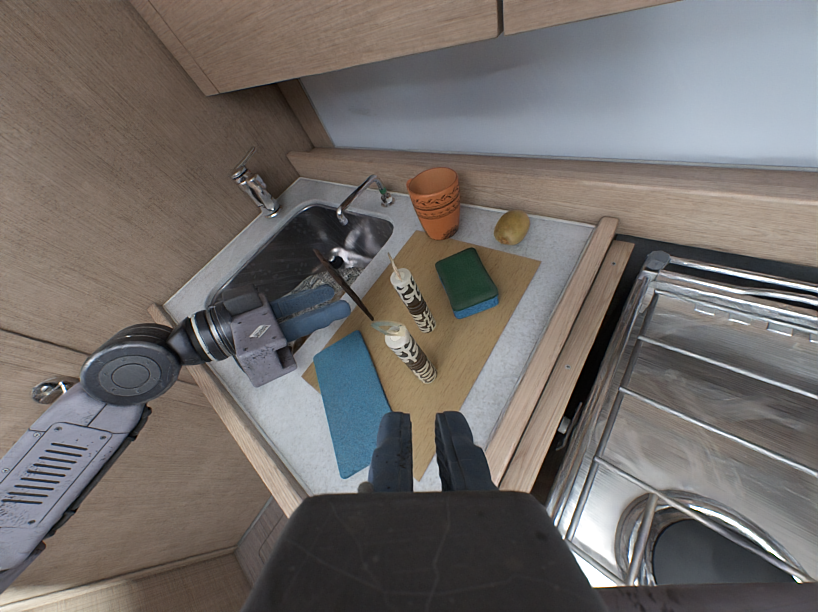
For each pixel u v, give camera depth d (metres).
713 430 0.244
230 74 0.466
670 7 0.264
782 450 0.248
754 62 0.262
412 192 0.399
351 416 0.336
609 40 0.304
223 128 0.624
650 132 0.347
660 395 0.297
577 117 0.379
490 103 0.429
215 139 0.620
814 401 0.258
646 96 0.323
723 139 0.315
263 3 0.318
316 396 0.380
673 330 0.326
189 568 0.974
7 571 0.248
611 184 0.331
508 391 0.304
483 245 0.431
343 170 0.642
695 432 0.272
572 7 0.184
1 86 0.404
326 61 0.333
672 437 0.276
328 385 0.370
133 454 0.718
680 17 0.265
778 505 0.232
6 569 0.246
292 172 0.780
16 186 0.443
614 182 0.329
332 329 0.438
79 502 0.266
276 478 0.315
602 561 0.246
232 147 0.650
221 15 0.370
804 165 0.296
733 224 0.292
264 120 0.681
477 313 0.366
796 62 0.249
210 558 1.056
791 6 0.230
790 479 0.237
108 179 0.517
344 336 0.418
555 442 0.431
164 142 0.558
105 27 0.456
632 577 0.213
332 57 0.323
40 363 0.527
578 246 0.375
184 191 0.609
